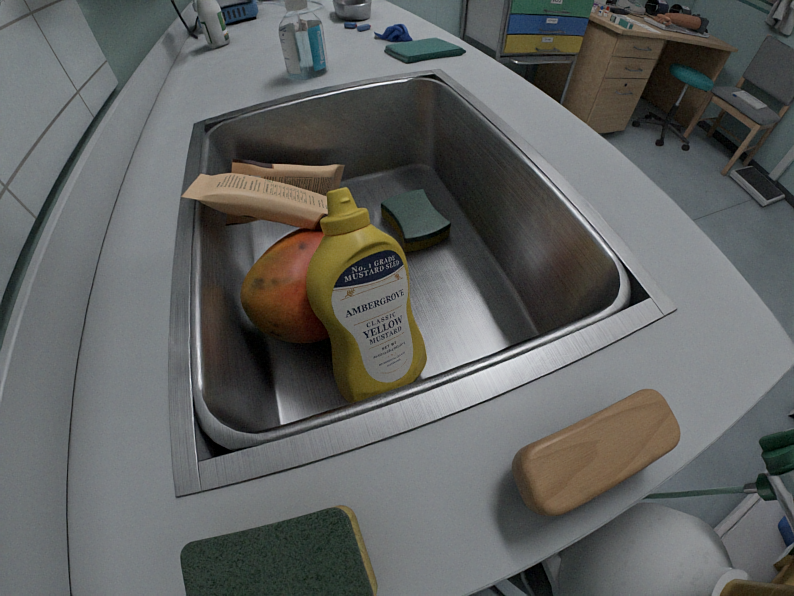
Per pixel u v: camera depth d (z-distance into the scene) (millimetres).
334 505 157
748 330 195
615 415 142
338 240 250
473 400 182
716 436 158
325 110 415
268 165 345
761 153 1707
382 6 708
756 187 1602
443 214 478
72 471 160
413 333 309
